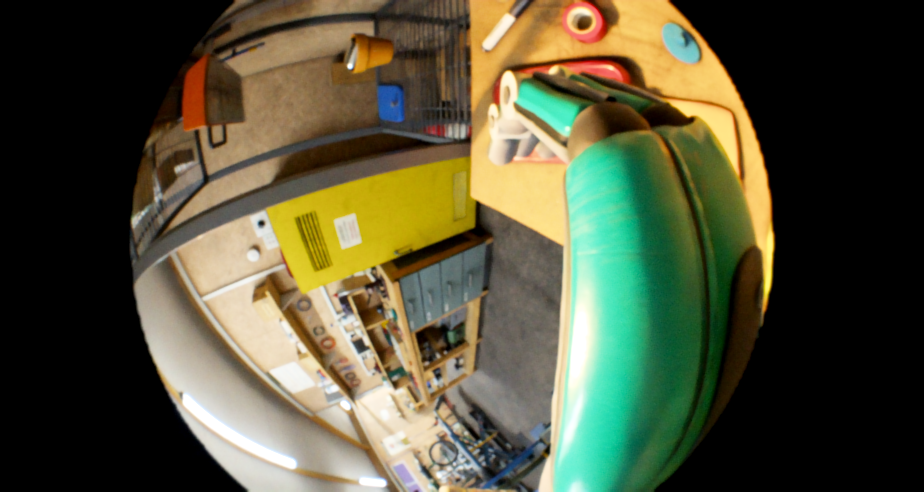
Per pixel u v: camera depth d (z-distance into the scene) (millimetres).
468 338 2541
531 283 1703
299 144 726
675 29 78
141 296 393
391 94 684
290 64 1008
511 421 2794
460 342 2750
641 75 154
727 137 92
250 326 1546
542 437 1275
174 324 817
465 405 4444
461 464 3070
